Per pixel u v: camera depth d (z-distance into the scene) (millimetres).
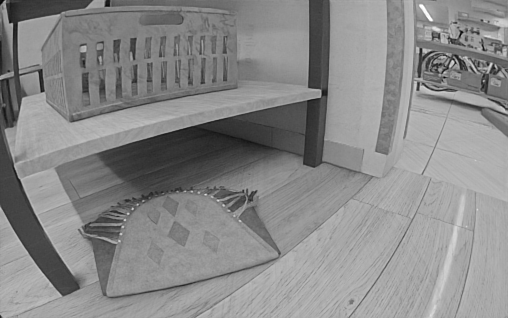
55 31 322
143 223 374
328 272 344
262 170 667
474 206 466
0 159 179
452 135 997
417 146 843
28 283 262
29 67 1289
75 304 254
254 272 350
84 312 245
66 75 312
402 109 599
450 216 444
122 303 275
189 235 372
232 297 305
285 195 553
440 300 258
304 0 568
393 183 591
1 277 250
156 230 369
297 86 634
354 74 572
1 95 1495
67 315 232
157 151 794
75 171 653
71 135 278
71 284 271
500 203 461
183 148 816
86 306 256
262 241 385
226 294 310
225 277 340
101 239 345
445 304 249
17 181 200
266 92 529
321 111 616
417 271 322
